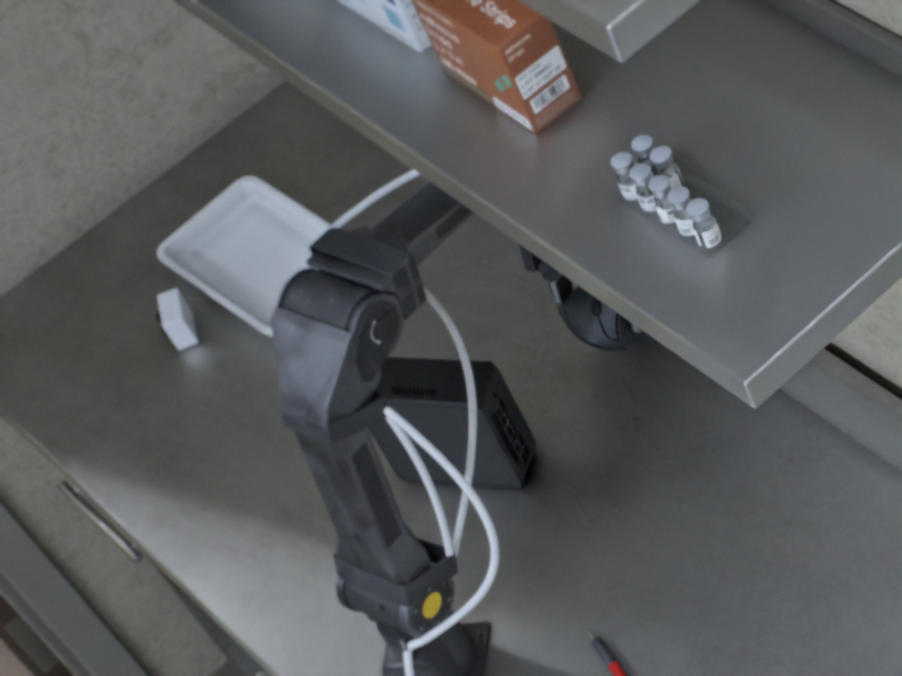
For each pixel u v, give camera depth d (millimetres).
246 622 2151
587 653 2048
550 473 2186
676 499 2135
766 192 1560
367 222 2453
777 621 2027
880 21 1594
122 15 2477
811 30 1651
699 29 1677
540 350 2286
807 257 1515
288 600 2157
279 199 2463
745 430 2168
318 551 2186
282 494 2240
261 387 2335
